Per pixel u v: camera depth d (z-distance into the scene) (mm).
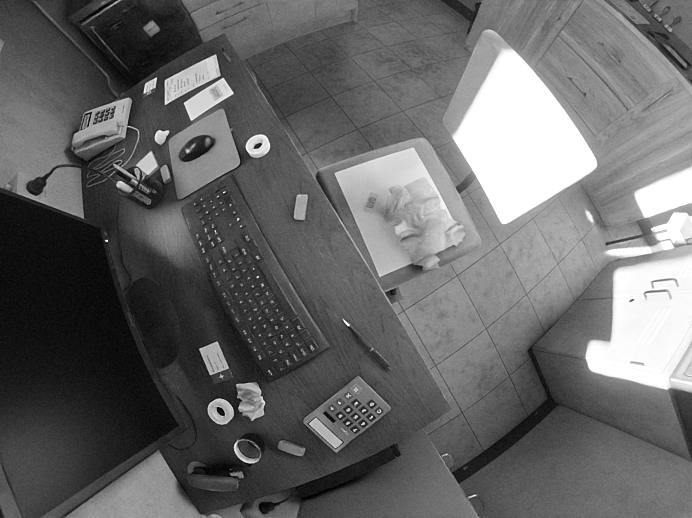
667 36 588
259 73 1566
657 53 580
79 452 180
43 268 261
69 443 176
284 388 481
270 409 471
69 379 224
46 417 169
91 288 351
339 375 487
